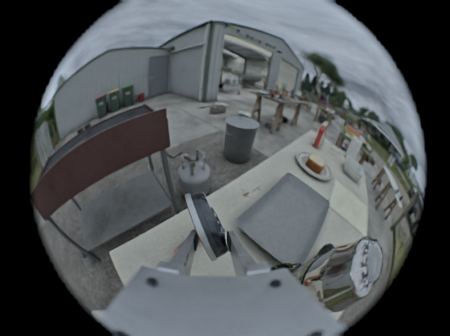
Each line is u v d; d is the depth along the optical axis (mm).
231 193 492
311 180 596
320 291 59
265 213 434
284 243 352
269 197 475
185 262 84
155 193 1075
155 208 966
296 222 411
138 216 876
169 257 291
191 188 1171
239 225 374
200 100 4130
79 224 724
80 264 389
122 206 900
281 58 5321
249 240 362
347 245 75
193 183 1139
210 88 3985
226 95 5548
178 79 4692
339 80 17265
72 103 1897
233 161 1861
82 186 364
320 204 467
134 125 485
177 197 1352
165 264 68
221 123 2879
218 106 3300
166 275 52
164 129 618
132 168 1567
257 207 435
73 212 772
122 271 209
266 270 69
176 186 1460
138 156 582
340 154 917
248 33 3163
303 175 617
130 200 965
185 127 2584
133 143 526
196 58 3467
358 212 440
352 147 807
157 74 4546
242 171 1772
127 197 979
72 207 809
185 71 4178
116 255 239
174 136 2279
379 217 1190
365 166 2654
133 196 1003
